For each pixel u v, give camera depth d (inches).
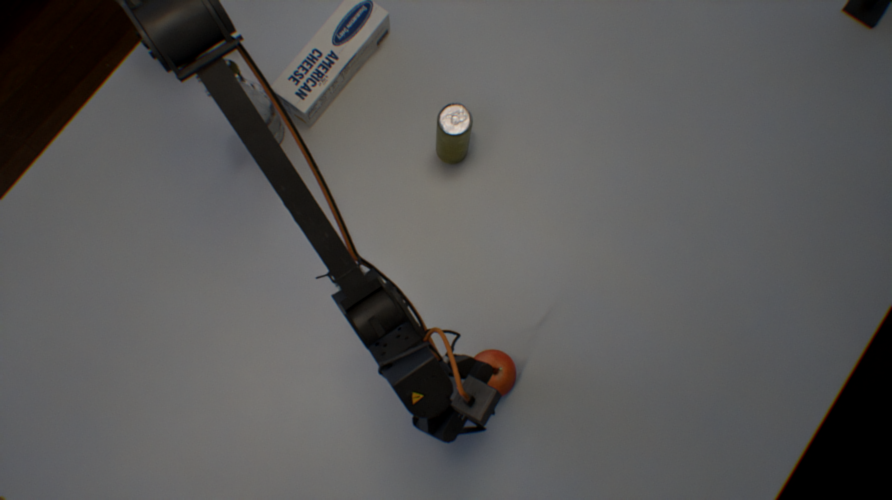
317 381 46.41
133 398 45.95
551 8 51.82
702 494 45.57
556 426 46.19
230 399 46.07
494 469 45.59
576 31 51.52
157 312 47.03
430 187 49.06
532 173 49.41
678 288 48.08
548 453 45.85
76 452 45.24
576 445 45.98
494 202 48.95
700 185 49.50
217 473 45.18
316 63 47.82
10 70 85.15
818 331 47.73
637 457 45.92
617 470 45.74
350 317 36.24
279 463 45.38
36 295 47.08
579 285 47.98
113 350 46.50
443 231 48.49
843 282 48.41
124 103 49.74
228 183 48.81
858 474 46.37
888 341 54.15
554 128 50.07
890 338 54.18
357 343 46.93
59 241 47.80
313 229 34.62
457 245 48.32
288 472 45.29
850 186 49.72
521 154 49.65
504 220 48.73
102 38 86.18
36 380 46.04
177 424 45.70
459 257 48.17
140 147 49.16
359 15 48.55
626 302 47.83
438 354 37.04
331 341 46.92
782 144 50.20
